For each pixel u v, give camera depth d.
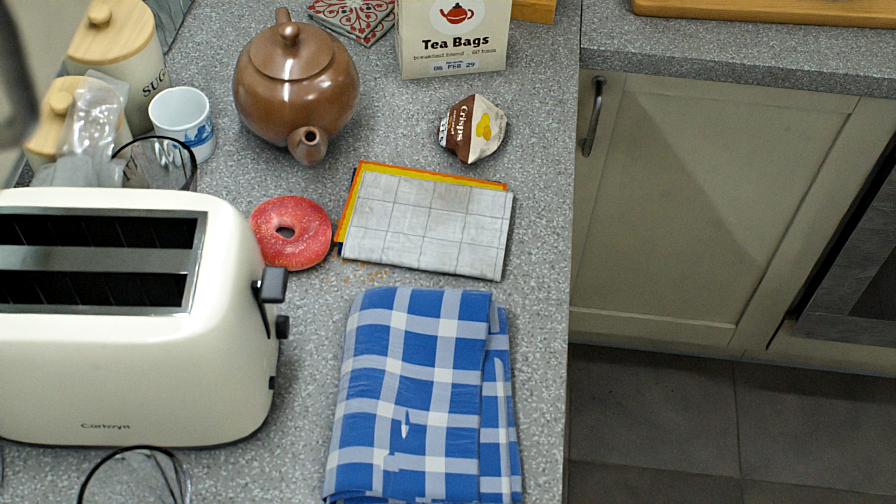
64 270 0.778
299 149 1.017
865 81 1.225
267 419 0.907
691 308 1.775
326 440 0.905
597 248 1.657
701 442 1.903
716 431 1.918
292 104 1.023
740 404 1.954
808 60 1.227
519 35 1.236
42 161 0.951
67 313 0.755
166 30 1.210
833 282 1.579
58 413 0.825
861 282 1.571
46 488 0.869
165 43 1.197
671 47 1.233
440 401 0.919
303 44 1.037
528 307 0.998
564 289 1.012
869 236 1.474
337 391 0.935
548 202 1.079
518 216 1.066
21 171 1.079
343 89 1.048
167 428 0.849
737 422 1.933
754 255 1.626
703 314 1.787
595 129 1.346
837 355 1.837
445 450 0.889
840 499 1.844
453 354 0.942
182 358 0.761
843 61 1.229
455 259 1.014
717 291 1.722
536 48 1.223
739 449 1.899
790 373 2.000
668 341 1.984
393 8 1.242
